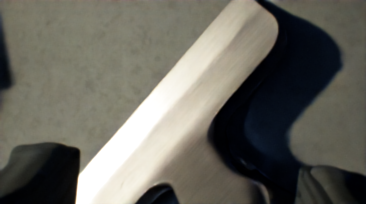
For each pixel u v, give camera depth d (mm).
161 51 343
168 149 320
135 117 341
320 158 310
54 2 368
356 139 304
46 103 365
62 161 136
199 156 300
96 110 353
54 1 368
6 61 376
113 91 351
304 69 316
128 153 337
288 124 316
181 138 318
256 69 315
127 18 351
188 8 339
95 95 354
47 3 370
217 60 322
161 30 344
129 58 349
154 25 345
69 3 365
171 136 322
